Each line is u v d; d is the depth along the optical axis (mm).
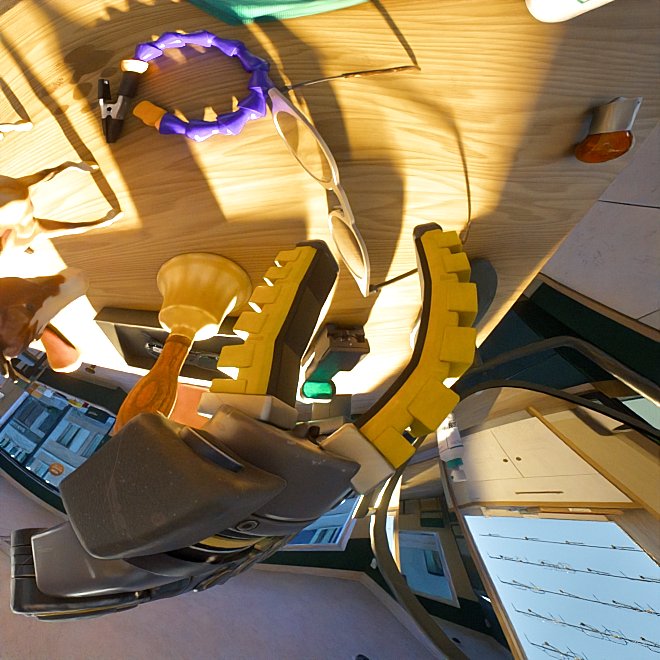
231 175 117
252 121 88
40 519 1170
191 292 152
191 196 139
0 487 1746
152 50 64
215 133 96
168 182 138
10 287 65
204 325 143
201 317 141
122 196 160
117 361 402
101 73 92
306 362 182
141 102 94
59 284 74
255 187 116
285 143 88
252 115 78
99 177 155
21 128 132
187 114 100
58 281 75
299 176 98
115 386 3232
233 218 137
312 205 106
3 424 3667
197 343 249
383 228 87
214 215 142
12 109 131
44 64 92
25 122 131
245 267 159
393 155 52
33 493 1947
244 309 188
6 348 54
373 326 131
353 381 183
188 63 72
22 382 2301
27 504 1526
